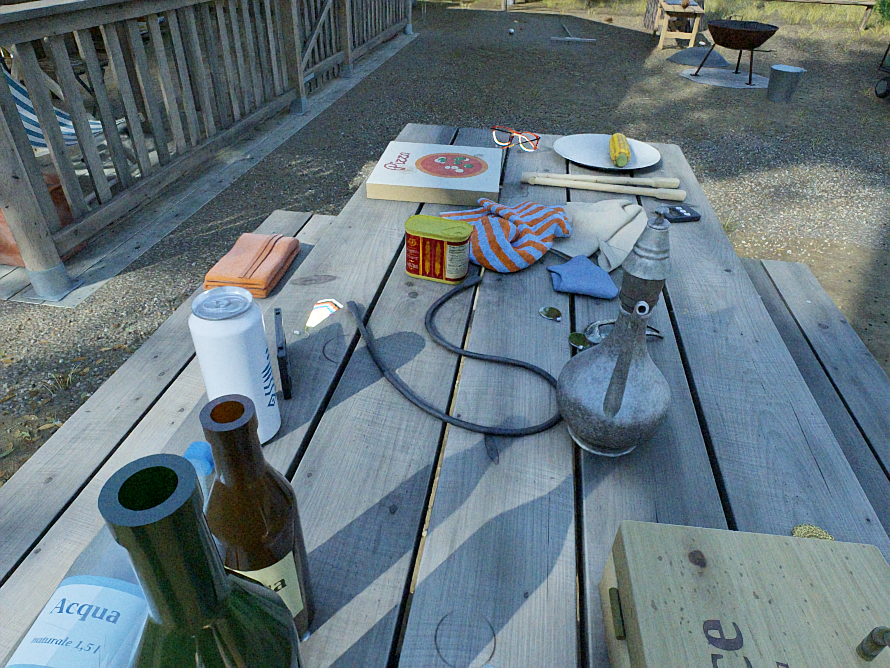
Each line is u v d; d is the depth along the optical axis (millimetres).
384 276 914
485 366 732
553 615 472
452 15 8796
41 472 949
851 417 1130
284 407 661
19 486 925
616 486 582
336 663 436
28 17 1893
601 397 564
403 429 638
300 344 758
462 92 4918
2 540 845
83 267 2352
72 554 831
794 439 643
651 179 1241
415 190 1134
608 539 532
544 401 682
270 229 1701
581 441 621
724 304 870
